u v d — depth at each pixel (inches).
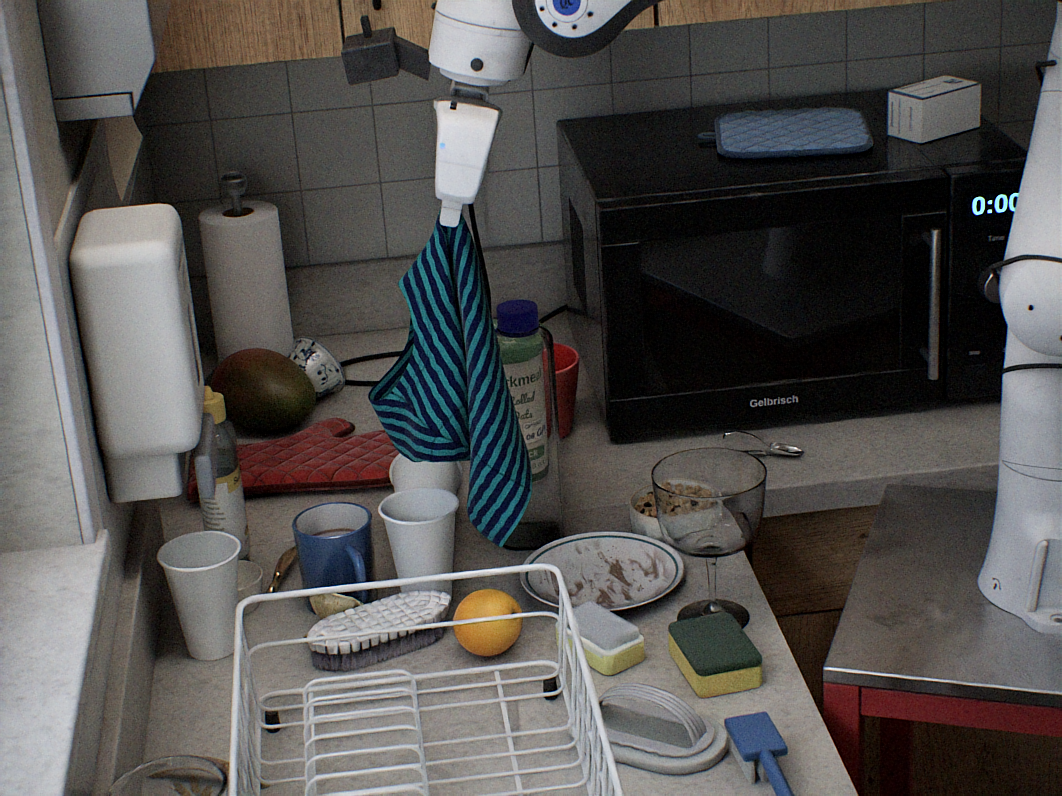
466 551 84.06
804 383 92.40
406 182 105.96
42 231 63.24
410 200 106.38
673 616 77.90
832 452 90.64
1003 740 96.34
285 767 69.95
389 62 69.08
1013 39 106.72
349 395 100.44
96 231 70.68
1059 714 69.71
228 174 98.00
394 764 69.68
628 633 74.53
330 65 102.97
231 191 97.87
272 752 70.88
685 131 98.03
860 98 101.50
